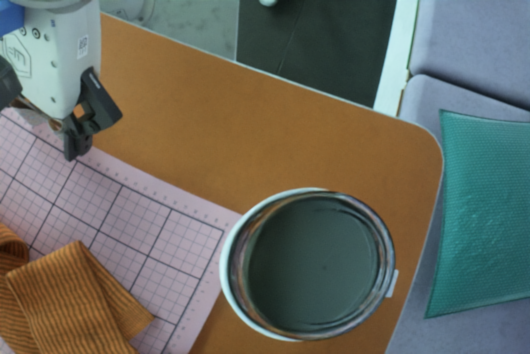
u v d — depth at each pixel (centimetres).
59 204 34.8
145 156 38.2
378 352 26.6
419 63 76.8
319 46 129.8
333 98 41.5
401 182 36.2
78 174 36.6
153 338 28.0
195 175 37.3
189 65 43.6
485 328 45.4
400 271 31.2
